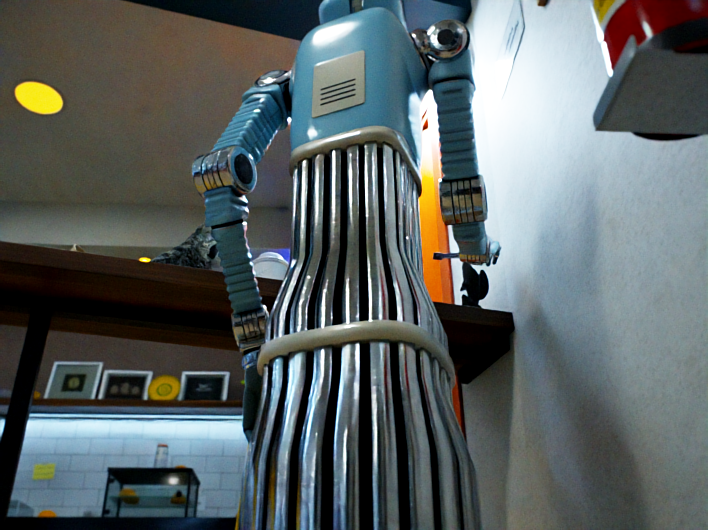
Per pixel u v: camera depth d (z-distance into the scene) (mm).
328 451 956
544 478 1587
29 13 3139
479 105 2296
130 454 4329
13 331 4682
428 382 1038
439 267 2499
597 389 1296
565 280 1476
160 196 4318
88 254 1606
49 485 4216
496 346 1880
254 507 964
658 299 1069
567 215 1472
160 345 4686
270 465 967
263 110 1451
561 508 1473
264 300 1706
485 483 1901
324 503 924
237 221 1317
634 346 1147
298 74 1442
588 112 1367
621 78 757
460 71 1402
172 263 1776
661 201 1066
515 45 1886
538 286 1658
